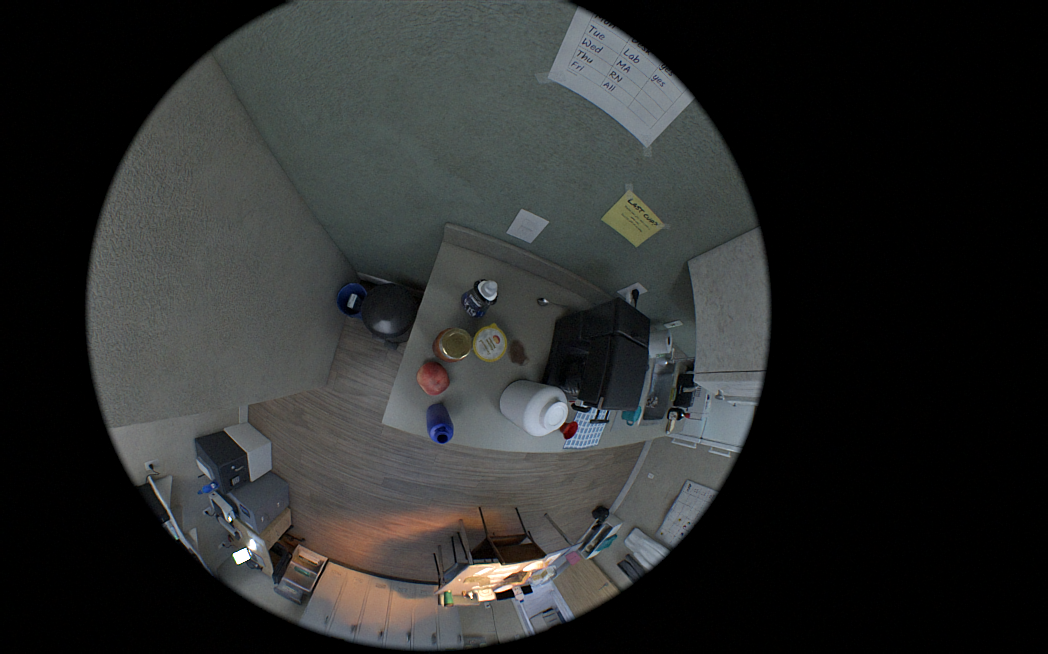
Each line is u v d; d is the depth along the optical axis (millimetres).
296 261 786
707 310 121
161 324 165
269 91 134
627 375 306
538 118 189
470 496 1298
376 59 123
